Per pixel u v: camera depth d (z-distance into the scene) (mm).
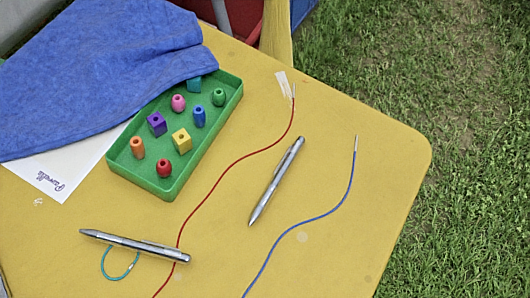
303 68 1374
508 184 1207
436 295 1050
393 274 1081
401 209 565
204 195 565
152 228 541
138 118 595
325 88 655
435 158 1247
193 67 623
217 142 604
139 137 568
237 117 625
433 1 1545
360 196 572
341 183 580
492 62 1423
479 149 1267
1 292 486
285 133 612
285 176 582
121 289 504
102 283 507
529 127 1301
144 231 539
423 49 1446
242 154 596
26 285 503
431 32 1485
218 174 580
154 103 617
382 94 1350
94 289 503
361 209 563
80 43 668
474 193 1198
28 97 622
